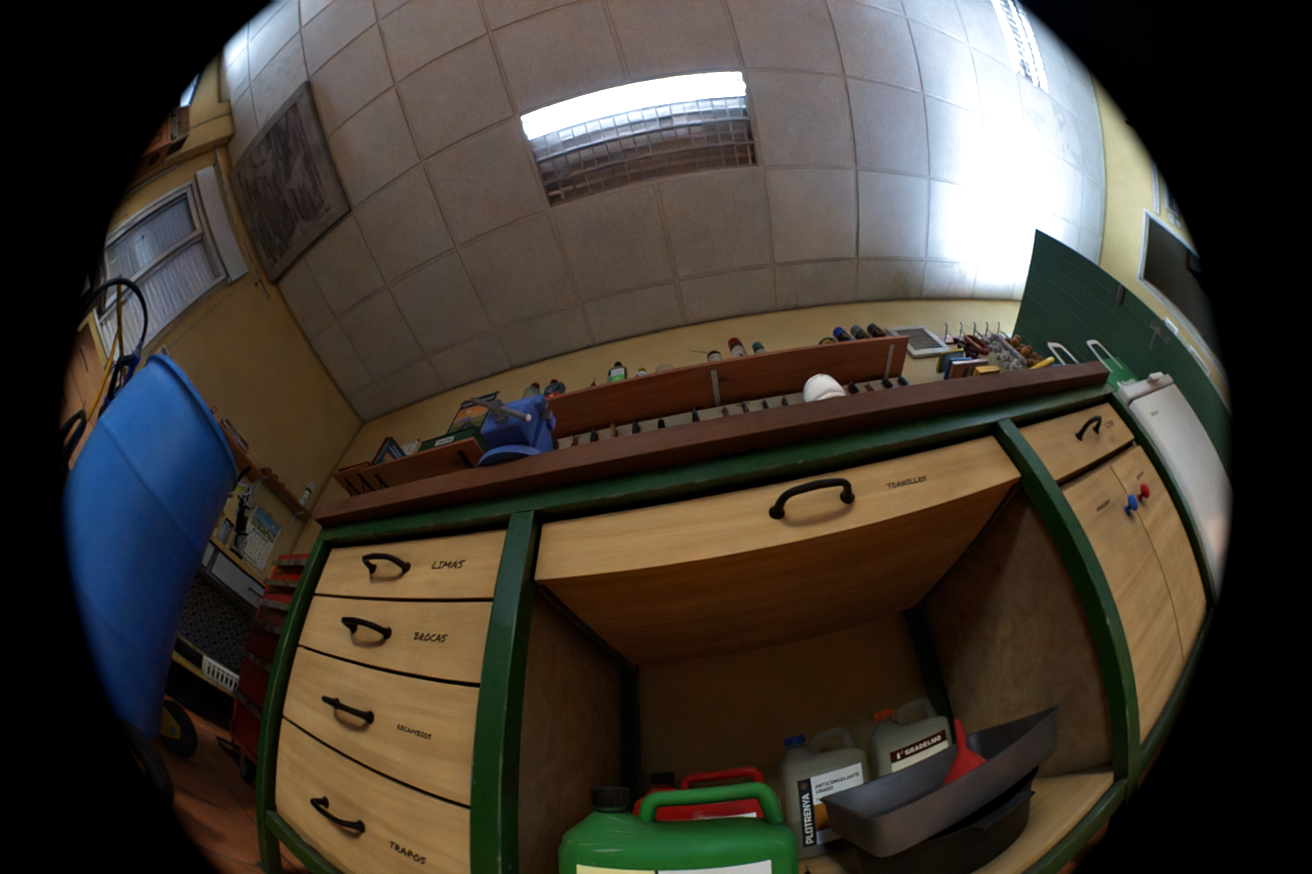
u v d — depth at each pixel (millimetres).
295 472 1808
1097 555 215
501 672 348
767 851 205
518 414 523
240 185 803
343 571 540
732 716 780
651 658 771
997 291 1786
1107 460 293
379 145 1139
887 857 187
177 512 288
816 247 1803
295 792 213
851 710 698
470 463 1502
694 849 223
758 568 460
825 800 358
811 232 1738
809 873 290
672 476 492
